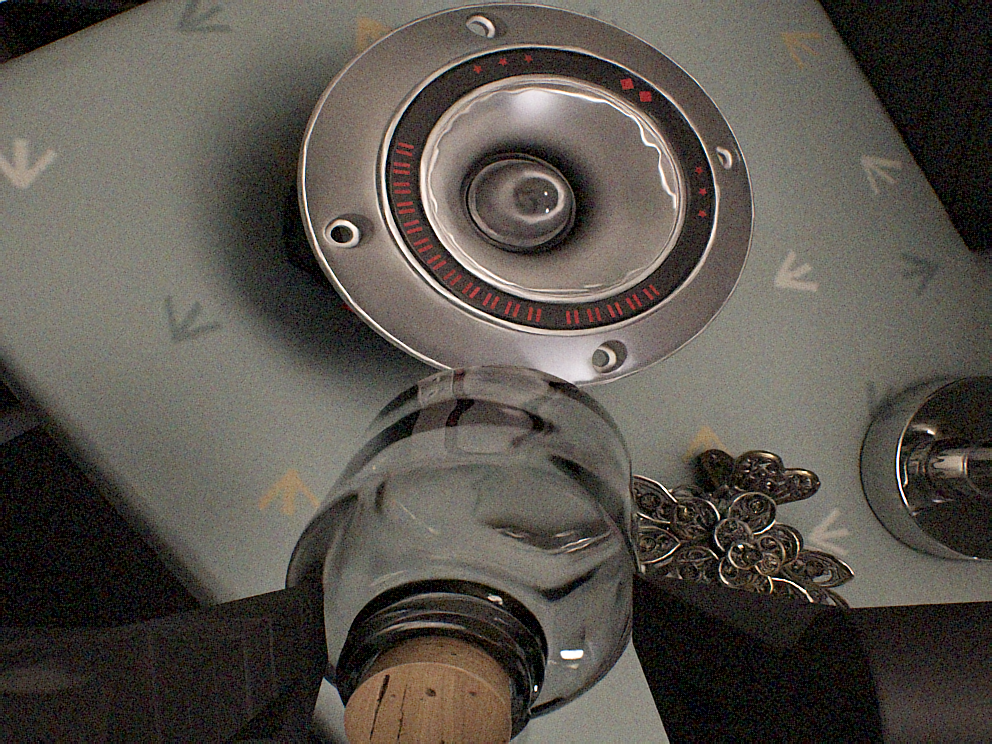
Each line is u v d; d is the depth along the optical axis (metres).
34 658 0.110
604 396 0.409
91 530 1.201
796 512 0.427
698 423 0.418
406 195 0.322
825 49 0.444
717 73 0.430
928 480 0.426
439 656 0.153
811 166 0.439
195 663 0.129
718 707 0.161
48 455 1.194
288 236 0.376
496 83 0.331
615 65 0.343
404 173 0.322
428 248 0.323
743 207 0.358
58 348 0.359
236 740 0.157
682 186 0.346
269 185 0.380
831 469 0.433
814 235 0.437
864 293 0.442
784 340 0.431
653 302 0.341
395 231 0.320
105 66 0.368
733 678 0.143
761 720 0.135
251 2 0.383
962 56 0.412
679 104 0.348
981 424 0.434
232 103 0.379
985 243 0.449
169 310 0.369
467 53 0.330
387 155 0.322
